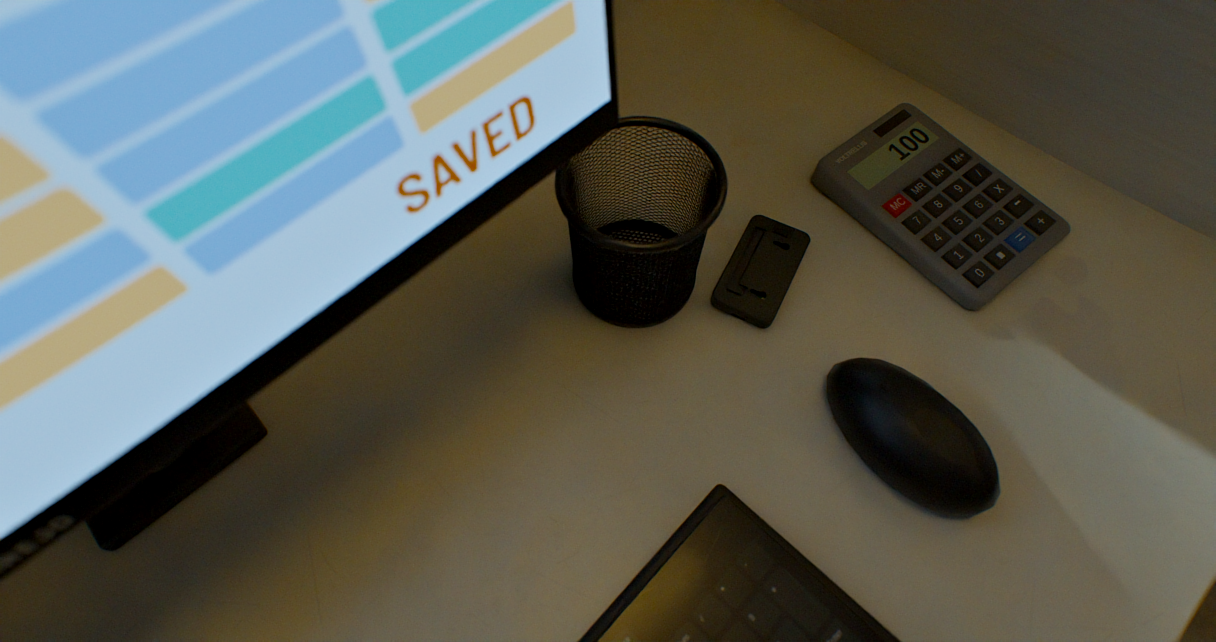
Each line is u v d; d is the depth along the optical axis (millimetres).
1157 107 393
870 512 345
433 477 361
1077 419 366
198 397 200
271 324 202
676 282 364
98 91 132
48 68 125
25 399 162
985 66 449
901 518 343
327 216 192
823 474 355
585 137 260
